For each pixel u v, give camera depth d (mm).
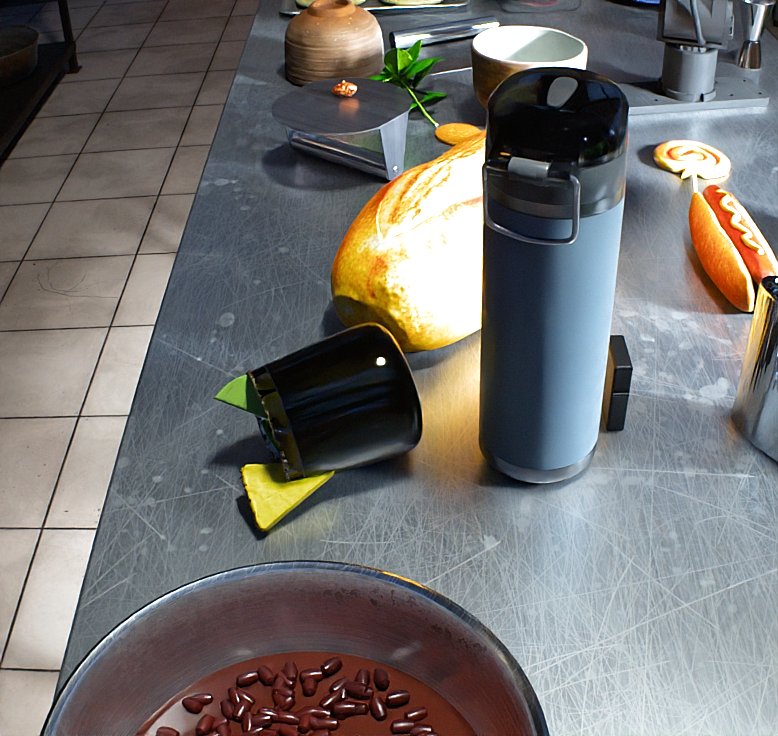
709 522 619
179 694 484
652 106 1100
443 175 751
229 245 905
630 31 1329
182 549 619
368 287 726
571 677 534
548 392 596
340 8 1156
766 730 497
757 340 639
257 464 632
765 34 1328
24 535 1854
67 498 1931
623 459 668
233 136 1090
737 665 532
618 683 529
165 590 593
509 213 535
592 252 541
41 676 1597
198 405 729
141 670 466
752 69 1217
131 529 633
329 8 1182
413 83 1100
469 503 642
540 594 581
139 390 745
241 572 479
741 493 637
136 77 3683
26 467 2005
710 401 711
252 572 479
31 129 3359
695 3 1015
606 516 628
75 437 2074
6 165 3140
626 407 678
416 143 1056
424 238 725
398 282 716
